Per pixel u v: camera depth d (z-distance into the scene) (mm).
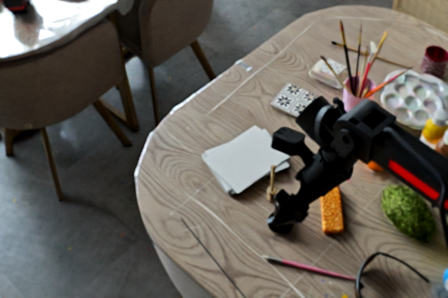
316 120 861
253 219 1204
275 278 1112
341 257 1138
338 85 1441
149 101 2485
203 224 1199
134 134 2362
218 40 2743
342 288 1092
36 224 2076
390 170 778
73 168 2250
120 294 1888
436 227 1175
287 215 930
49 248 2008
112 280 1923
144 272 1944
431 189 730
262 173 1264
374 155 789
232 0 2956
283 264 1132
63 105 1808
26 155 2299
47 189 2183
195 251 1157
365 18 1642
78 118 2430
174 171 1292
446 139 1137
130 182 2200
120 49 2023
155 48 1953
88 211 2114
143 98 2498
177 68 2619
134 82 2566
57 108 1803
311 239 1168
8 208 2125
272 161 1285
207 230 1189
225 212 1217
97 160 2275
